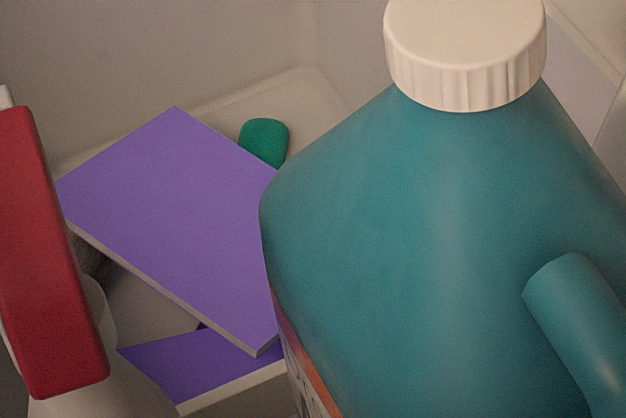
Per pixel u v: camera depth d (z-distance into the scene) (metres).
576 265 0.389
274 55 1.369
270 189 0.488
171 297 1.107
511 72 0.383
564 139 0.409
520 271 0.398
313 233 0.450
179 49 1.317
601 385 0.369
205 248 1.148
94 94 1.298
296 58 1.382
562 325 0.380
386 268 0.414
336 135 0.449
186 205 1.184
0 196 0.409
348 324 0.430
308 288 0.452
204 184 1.208
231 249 1.152
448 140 0.397
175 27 1.303
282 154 1.285
